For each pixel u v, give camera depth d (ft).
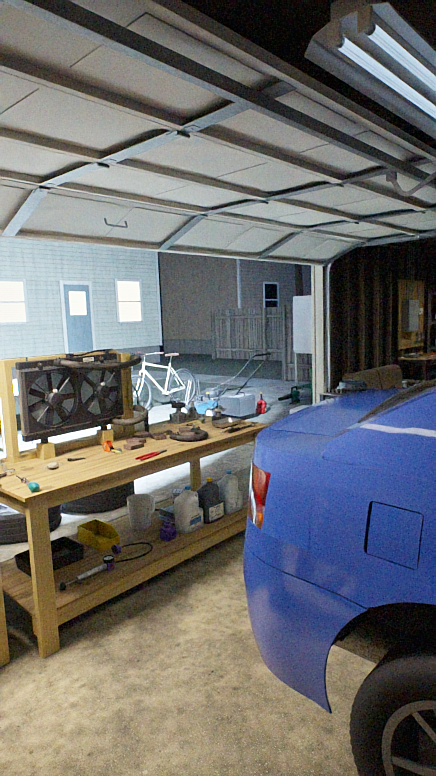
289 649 4.881
